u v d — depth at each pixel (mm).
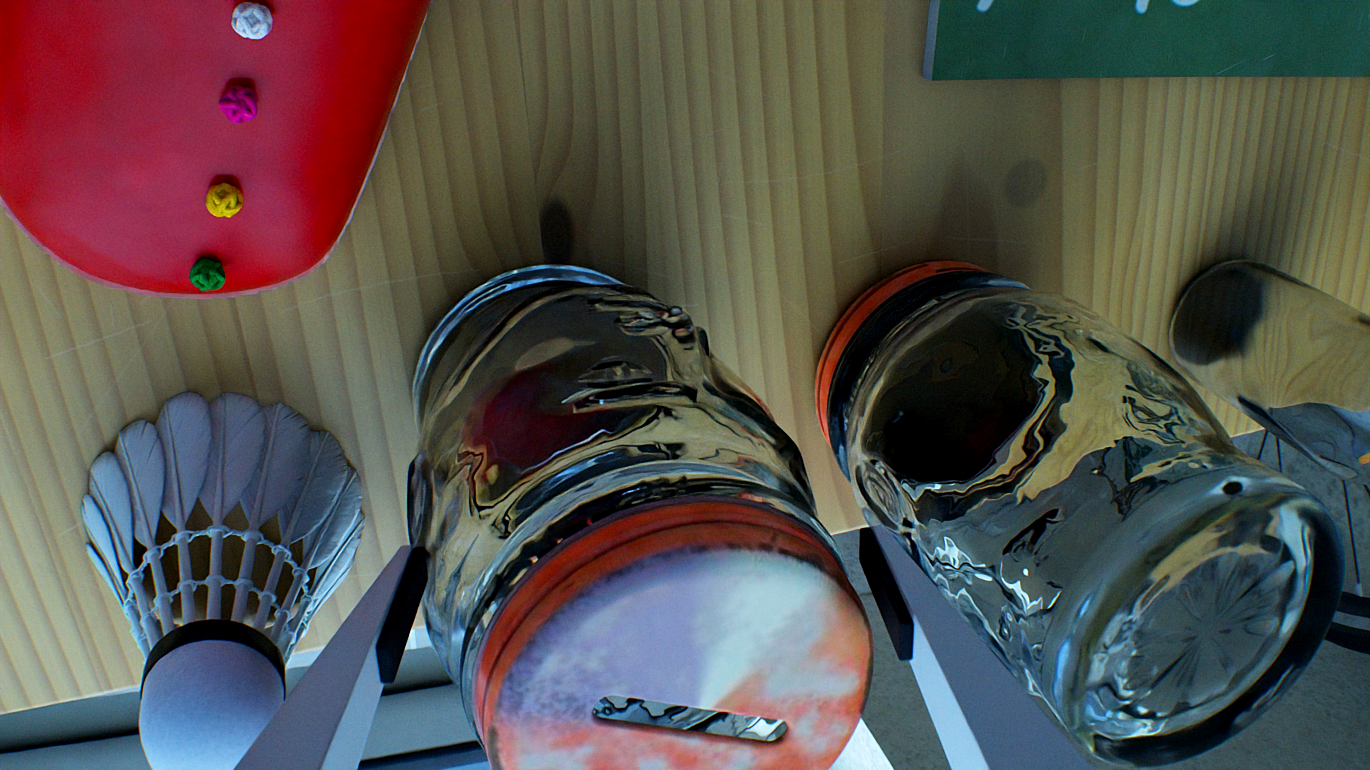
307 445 263
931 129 285
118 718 1124
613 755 176
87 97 205
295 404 267
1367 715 978
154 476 244
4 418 248
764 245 285
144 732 201
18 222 226
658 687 173
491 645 174
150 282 233
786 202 282
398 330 267
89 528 258
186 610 219
